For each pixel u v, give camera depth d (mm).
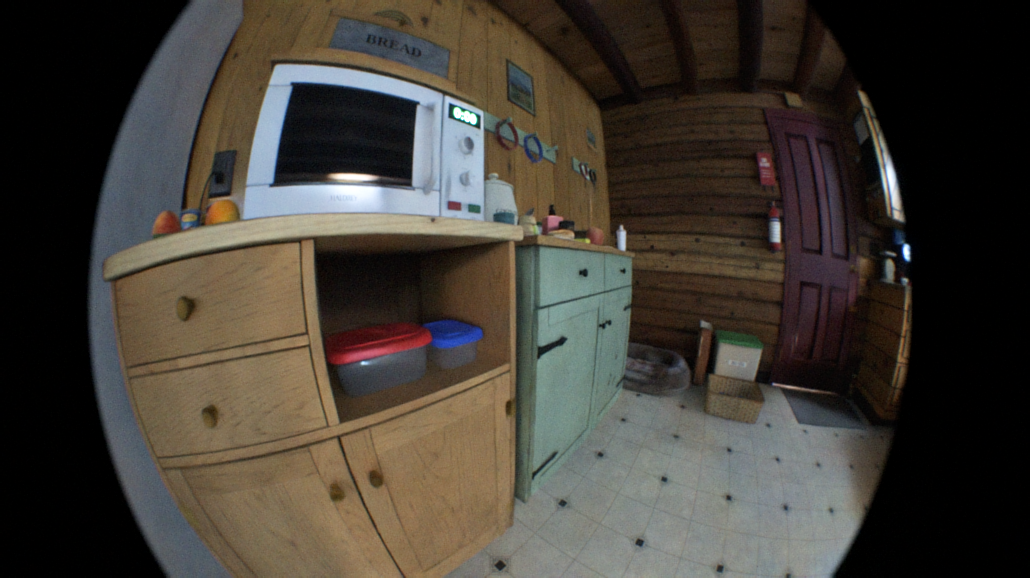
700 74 995
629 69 1215
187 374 102
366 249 469
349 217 252
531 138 1158
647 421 1116
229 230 140
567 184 1475
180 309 89
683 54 807
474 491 477
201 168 224
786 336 894
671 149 1481
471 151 453
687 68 914
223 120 236
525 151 1081
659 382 1302
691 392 1285
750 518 321
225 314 153
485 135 964
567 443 867
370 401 343
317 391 249
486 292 549
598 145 1841
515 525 644
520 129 1118
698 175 1365
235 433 152
